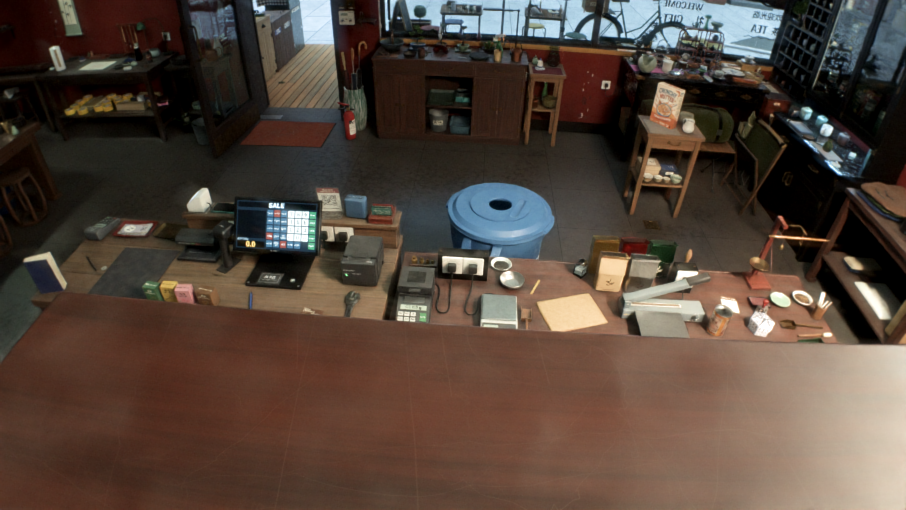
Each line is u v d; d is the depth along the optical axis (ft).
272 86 20.863
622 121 16.516
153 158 15.804
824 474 0.701
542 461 0.734
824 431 0.762
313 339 0.914
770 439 0.756
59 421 0.745
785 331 6.433
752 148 13.764
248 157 15.837
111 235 7.598
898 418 0.773
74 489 0.658
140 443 0.729
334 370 0.860
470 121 16.823
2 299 10.442
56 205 13.584
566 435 0.769
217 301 6.440
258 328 0.931
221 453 0.726
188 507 0.656
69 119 18.334
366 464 0.725
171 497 0.665
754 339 6.323
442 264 6.982
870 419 0.775
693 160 12.515
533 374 0.863
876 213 9.388
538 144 16.862
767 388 0.836
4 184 11.816
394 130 16.636
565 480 0.710
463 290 6.992
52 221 12.943
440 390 0.834
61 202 13.711
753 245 12.699
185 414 0.776
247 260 7.190
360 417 0.788
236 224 6.745
